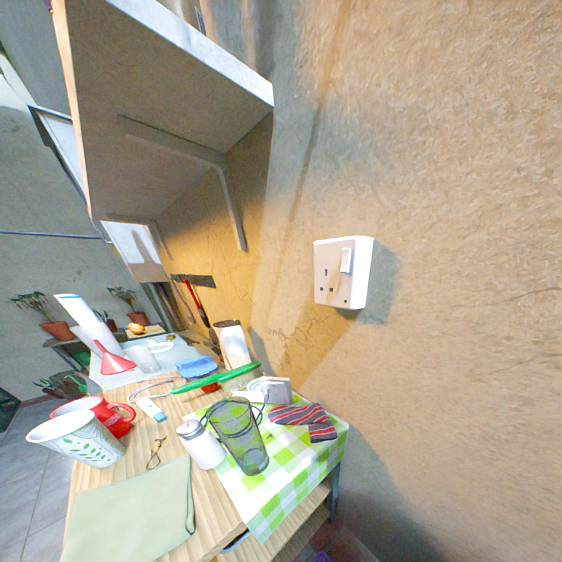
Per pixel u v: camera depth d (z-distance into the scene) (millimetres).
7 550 868
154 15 160
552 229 144
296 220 299
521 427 220
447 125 155
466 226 175
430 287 217
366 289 270
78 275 1799
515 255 163
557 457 210
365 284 263
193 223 546
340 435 432
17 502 1048
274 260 380
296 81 213
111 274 1942
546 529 256
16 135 1356
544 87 122
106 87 211
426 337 246
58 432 325
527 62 122
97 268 1862
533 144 133
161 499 303
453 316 215
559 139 126
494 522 310
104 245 1834
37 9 592
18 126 1348
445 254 194
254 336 625
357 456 525
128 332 1532
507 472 256
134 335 1458
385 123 179
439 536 435
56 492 1094
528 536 280
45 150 1449
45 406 1795
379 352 309
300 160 251
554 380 182
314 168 243
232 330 552
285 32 199
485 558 365
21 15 714
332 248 240
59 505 1033
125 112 245
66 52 183
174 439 417
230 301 626
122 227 879
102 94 219
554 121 125
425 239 200
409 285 231
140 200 551
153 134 273
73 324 1901
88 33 163
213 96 224
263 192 318
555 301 159
